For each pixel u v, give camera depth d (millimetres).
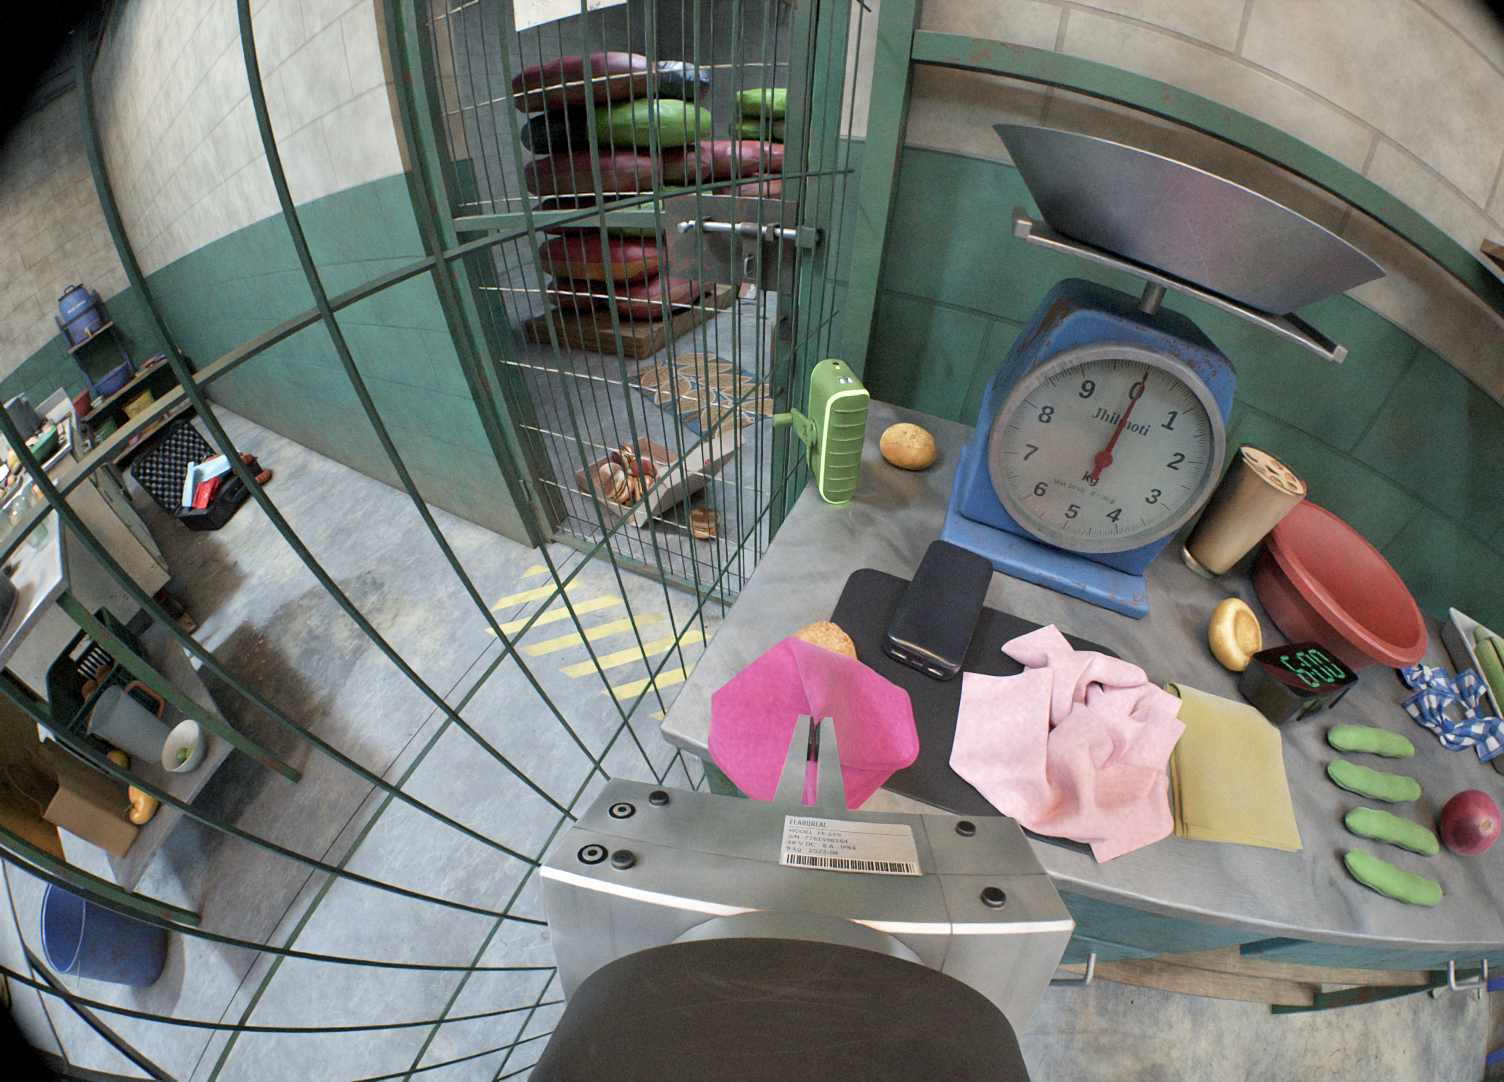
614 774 1115
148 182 988
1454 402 335
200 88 590
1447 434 363
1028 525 441
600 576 1547
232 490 1645
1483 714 296
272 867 795
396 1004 678
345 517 1679
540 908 883
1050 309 363
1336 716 349
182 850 730
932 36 358
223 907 682
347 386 1409
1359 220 300
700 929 92
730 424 2206
